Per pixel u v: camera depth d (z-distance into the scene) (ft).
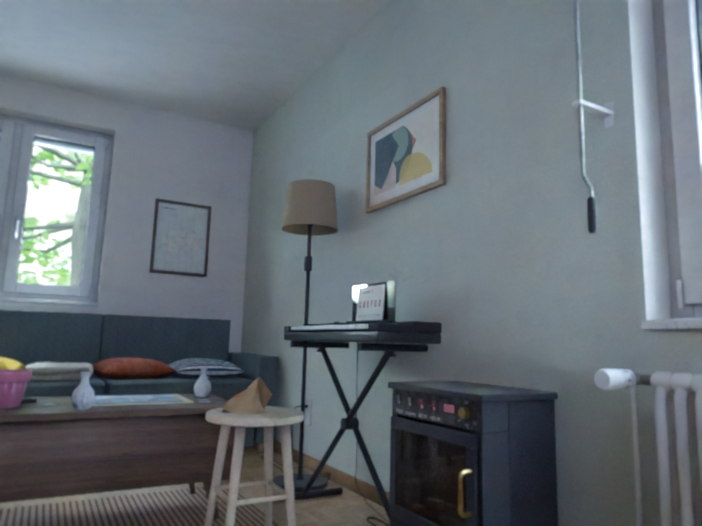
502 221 6.100
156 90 12.373
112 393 9.501
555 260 5.402
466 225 6.630
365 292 7.551
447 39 7.353
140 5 9.218
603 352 4.838
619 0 5.055
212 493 5.885
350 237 9.215
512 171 6.041
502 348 5.908
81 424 6.058
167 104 13.099
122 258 12.593
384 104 8.659
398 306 7.744
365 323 6.542
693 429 3.957
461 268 6.632
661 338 4.395
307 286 9.034
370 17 9.375
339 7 9.125
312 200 8.842
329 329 6.978
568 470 5.032
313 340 7.228
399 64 8.379
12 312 10.611
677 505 4.000
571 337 5.148
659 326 4.321
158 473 6.398
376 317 7.186
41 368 9.212
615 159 4.925
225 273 13.787
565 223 5.340
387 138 8.398
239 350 13.729
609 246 4.891
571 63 5.471
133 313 12.570
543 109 5.735
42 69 11.537
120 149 12.863
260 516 6.915
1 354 10.412
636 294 4.620
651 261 4.656
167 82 11.971
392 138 8.269
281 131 12.721
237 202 14.179
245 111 13.379
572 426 5.041
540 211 5.633
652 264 4.658
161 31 9.984
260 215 13.443
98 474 6.083
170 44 10.418
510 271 5.918
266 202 13.148
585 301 5.053
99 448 6.119
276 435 11.170
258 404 5.897
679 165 4.695
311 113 11.245
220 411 5.874
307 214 8.774
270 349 11.947
